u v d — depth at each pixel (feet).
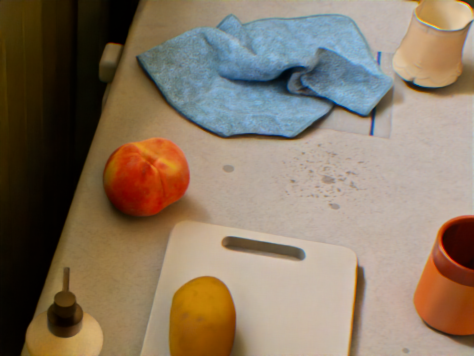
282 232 4.015
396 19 4.843
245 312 3.706
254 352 3.598
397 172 4.221
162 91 4.458
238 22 4.686
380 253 3.952
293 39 4.703
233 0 4.925
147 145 3.946
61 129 5.958
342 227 4.033
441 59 4.401
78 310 3.125
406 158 4.272
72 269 3.893
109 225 4.032
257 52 4.659
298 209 4.091
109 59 4.780
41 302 3.808
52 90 5.491
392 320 3.755
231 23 4.700
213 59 4.533
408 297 3.821
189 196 4.131
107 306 3.786
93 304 3.791
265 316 3.695
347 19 4.818
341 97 4.410
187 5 4.899
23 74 4.768
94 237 3.993
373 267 3.909
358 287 3.849
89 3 5.544
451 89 4.540
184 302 3.534
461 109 4.460
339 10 4.883
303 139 4.338
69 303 3.054
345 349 3.608
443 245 3.676
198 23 4.815
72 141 6.390
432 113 4.443
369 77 4.408
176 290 3.766
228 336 3.473
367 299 3.814
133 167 3.869
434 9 4.472
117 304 3.792
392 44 4.729
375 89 4.430
